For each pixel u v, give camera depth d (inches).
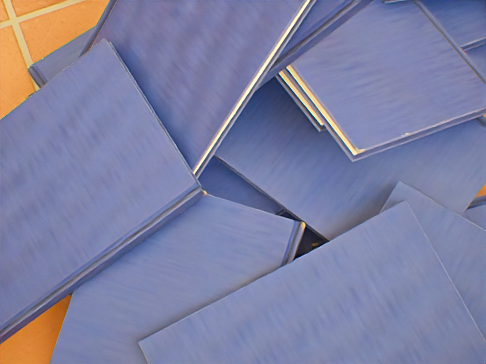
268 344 27.04
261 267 27.80
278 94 29.11
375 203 28.39
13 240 28.52
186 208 27.46
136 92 28.26
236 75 26.52
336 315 27.04
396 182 28.49
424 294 26.98
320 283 27.16
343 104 26.17
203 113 27.34
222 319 27.19
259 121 28.96
